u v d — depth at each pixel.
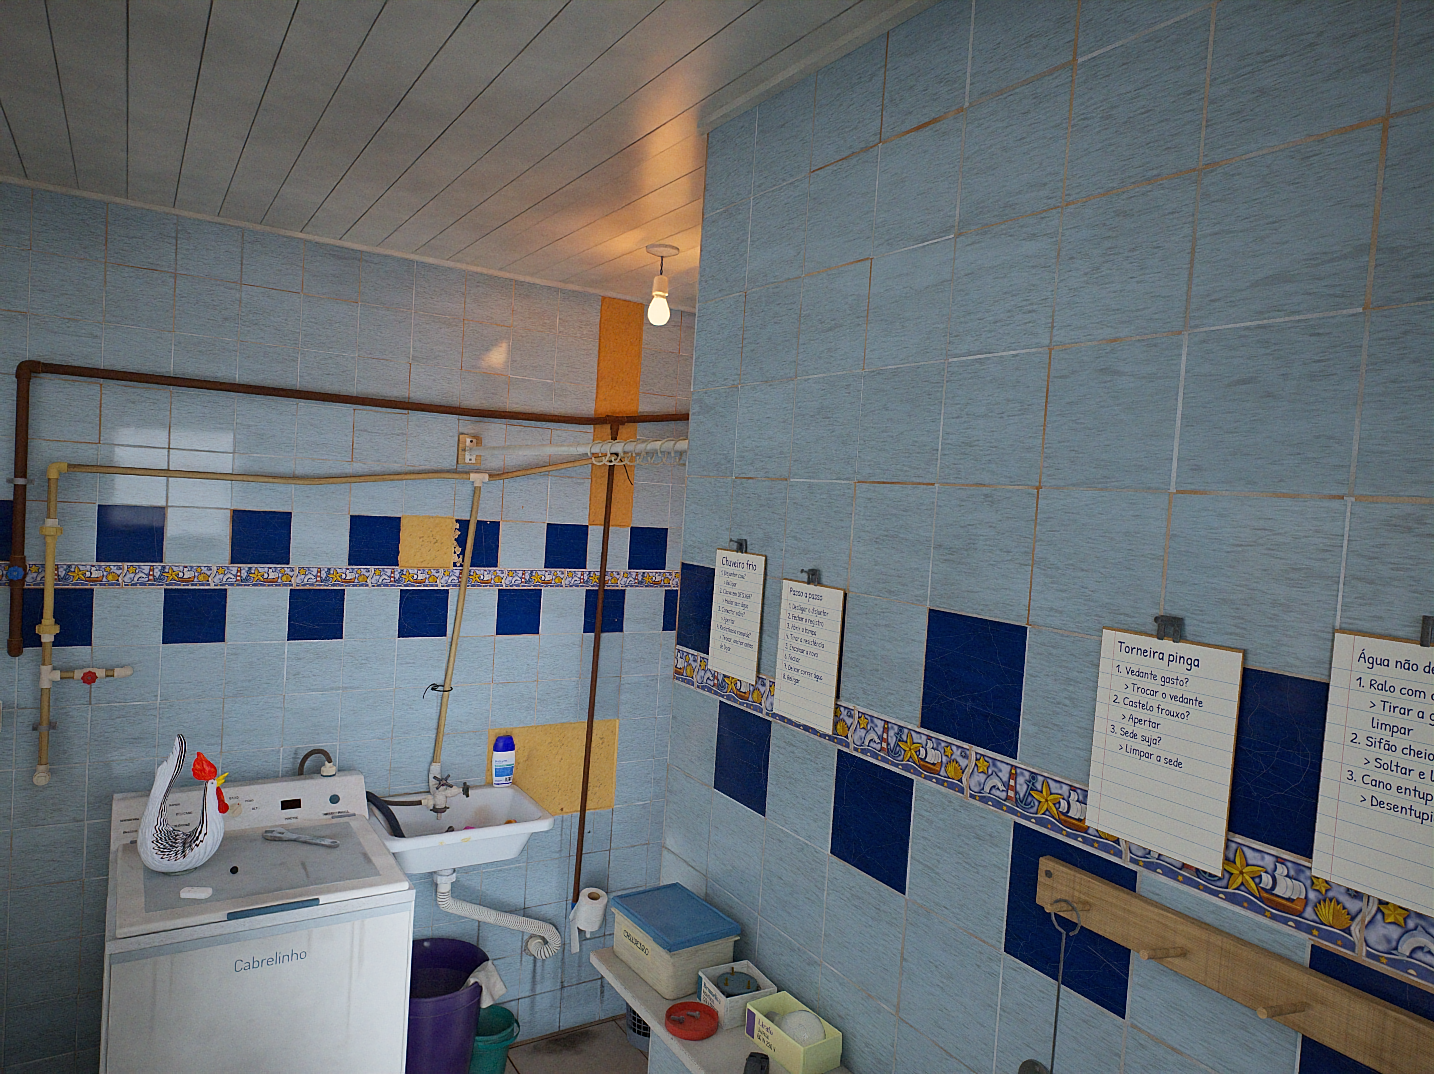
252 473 2.560
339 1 1.292
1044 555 1.009
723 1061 1.246
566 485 3.051
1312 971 0.768
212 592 2.529
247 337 2.529
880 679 1.220
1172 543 0.887
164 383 2.410
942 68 1.162
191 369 2.465
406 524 2.796
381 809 2.703
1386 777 0.727
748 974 1.398
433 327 2.788
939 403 1.147
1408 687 0.717
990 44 1.097
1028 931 1.012
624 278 2.853
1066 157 1.003
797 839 1.358
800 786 1.356
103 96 1.690
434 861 2.579
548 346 2.984
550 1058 3.027
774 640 1.421
